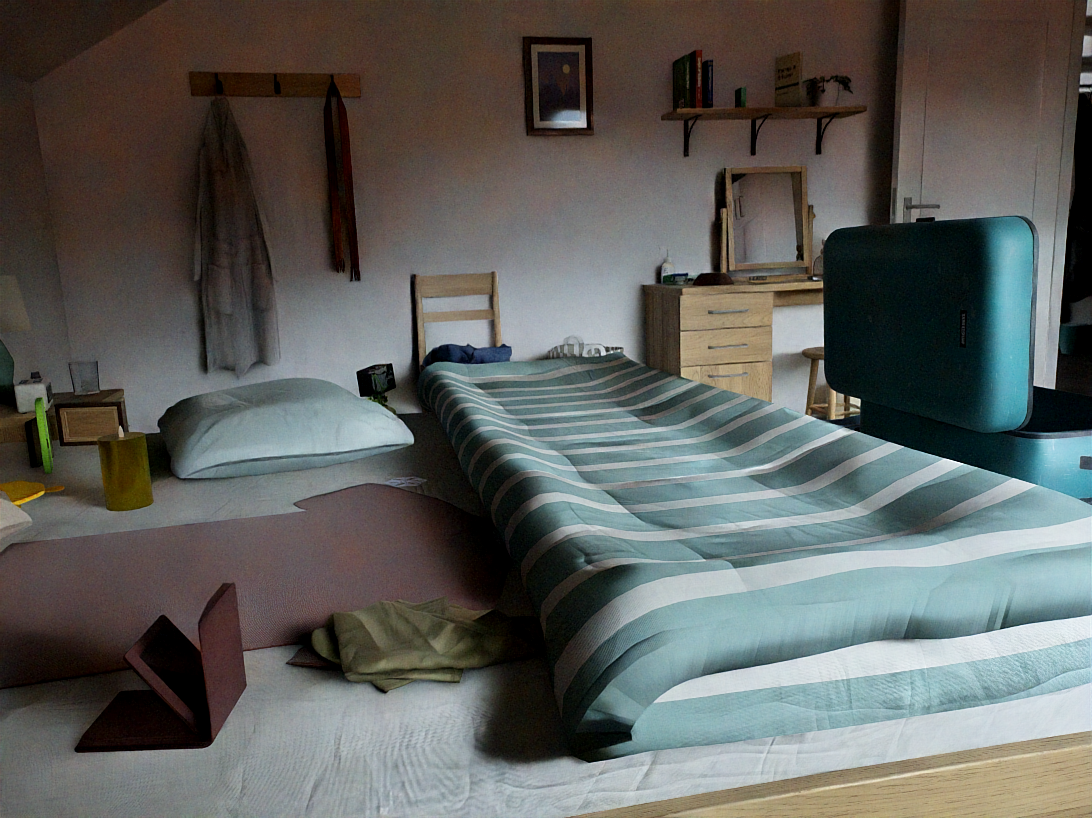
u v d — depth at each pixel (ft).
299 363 12.465
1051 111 13.862
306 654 3.086
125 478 4.972
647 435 5.416
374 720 2.755
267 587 3.713
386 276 12.520
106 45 11.292
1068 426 5.756
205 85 11.552
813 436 4.656
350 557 4.039
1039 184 14.020
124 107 11.451
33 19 9.634
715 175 13.323
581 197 12.935
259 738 2.683
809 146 13.570
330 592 3.629
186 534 4.478
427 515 4.642
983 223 4.452
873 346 5.441
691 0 12.796
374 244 12.409
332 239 12.275
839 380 5.856
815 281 12.195
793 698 2.770
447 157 12.423
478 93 12.368
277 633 3.267
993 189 13.720
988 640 2.955
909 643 2.903
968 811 3.144
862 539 3.375
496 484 4.292
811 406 12.759
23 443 7.031
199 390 12.237
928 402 4.965
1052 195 14.149
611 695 2.516
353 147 12.130
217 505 5.056
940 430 5.290
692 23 12.855
